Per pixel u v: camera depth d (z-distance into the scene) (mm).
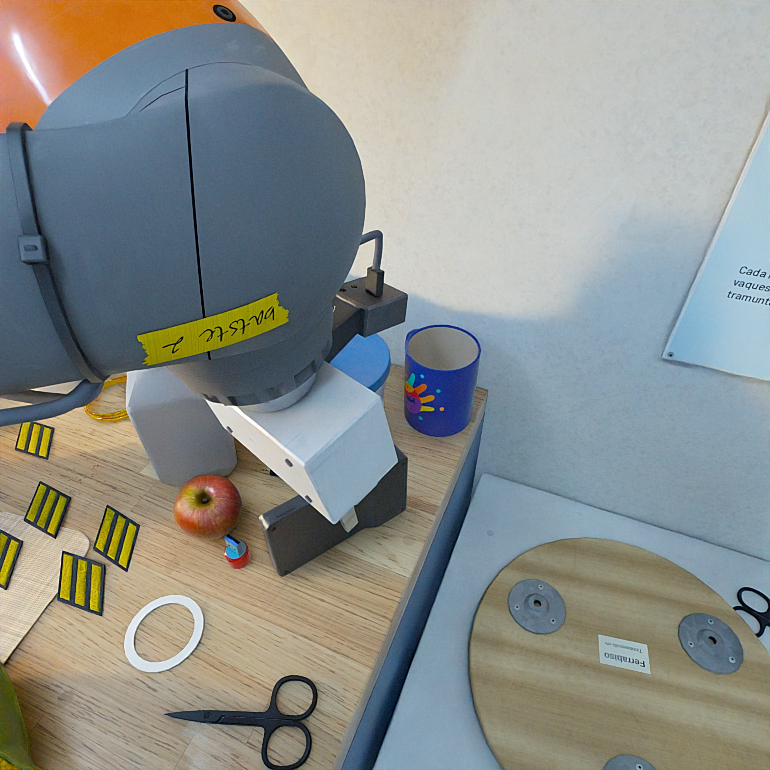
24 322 151
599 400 624
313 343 287
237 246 173
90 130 144
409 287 628
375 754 577
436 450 598
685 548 684
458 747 527
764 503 625
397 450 489
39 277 143
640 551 652
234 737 396
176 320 175
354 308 358
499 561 672
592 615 595
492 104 469
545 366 624
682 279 500
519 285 570
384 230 593
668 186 455
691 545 687
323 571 493
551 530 704
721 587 645
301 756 387
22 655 441
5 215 138
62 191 142
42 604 470
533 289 567
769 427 561
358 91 507
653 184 459
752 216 435
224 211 166
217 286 176
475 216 540
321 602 471
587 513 723
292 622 459
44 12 174
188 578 489
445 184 531
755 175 416
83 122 170
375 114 515
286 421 324
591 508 729
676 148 435
